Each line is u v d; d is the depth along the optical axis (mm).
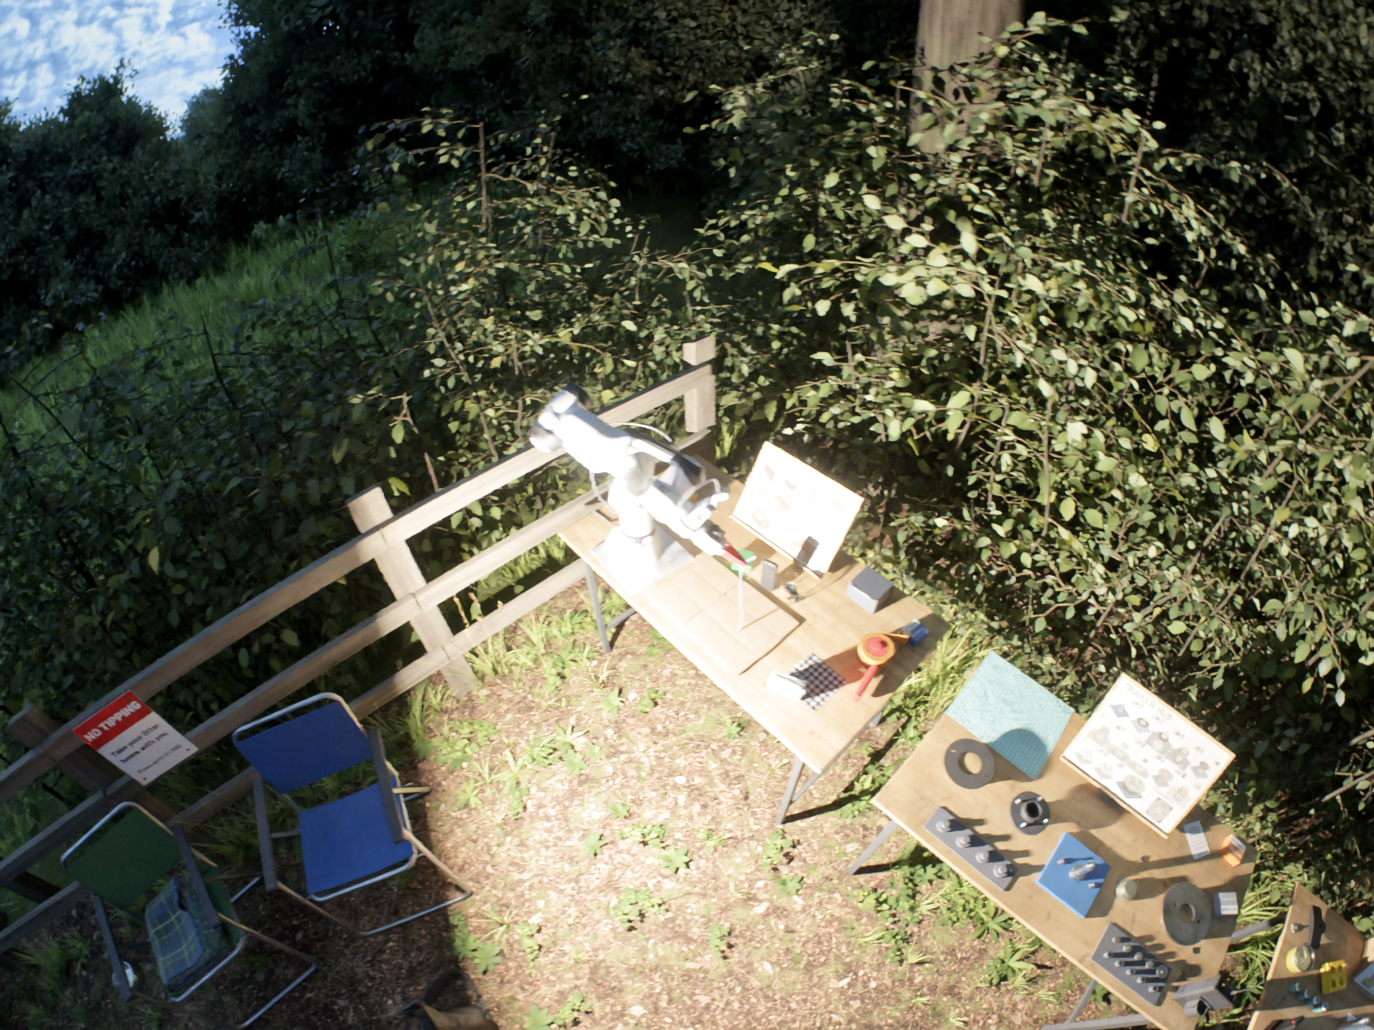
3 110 4789
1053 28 2590
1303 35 1595
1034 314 1403
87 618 1588
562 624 2738
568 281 3094
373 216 2327
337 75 8537
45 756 1072
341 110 9460
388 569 1911
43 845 1104
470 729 2322
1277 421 1358
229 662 2283
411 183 13727
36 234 6477
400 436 1921
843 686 1677
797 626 1847
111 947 991
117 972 939
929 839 1315
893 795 1416
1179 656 1723
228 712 1613
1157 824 1205
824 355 2536
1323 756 1185
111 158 7103
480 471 1978
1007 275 5307
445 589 2101
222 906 1357
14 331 7280
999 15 1609
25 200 6136
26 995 978
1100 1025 1075
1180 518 2007
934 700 2358
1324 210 1847
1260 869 1414
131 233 7971
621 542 2007
